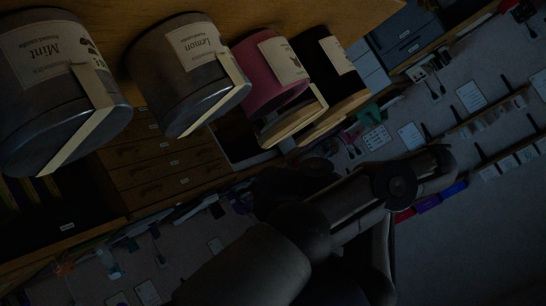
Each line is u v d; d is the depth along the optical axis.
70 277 3.052
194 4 0.376
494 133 4.083
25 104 0.257
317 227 0.160
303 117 0.470
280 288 0.149
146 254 3.564
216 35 0.386
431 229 4.425
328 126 0.671
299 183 0.212
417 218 4.464
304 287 0.156
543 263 4.076
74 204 2.494
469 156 4.194
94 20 0.321
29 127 0.255
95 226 2.519
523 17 3.562
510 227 4.142
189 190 3.056
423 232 4.460
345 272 0.172
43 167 0.302
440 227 4.389
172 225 3.890
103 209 2.605
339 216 0.166
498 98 4.030
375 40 3.649
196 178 3.184
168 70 0.365
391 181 0.172
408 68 3.810
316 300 0.152
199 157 3.314
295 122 0.469
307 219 0.160
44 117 0.255
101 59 0.293
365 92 0.586
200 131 3.467
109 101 0.271
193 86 0.362
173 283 3.611
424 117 4.302
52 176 2.863
